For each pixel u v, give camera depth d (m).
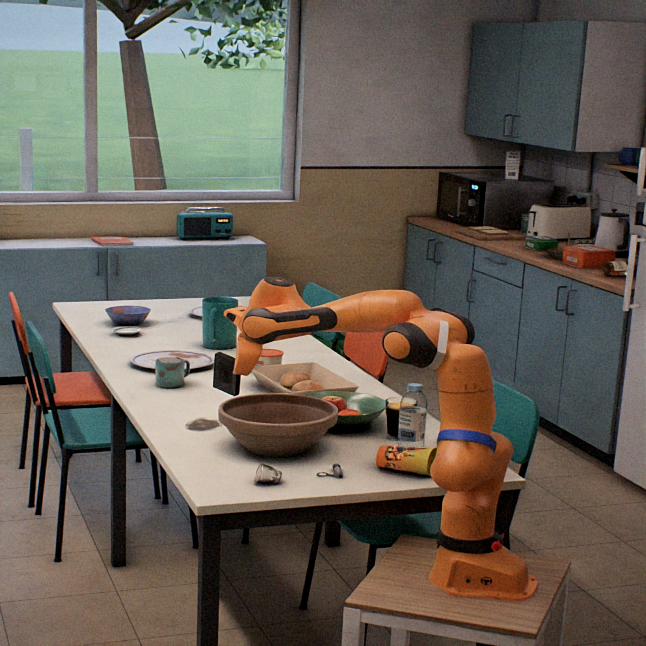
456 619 2.592
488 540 2.715
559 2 6.415
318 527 3.641
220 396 3.645
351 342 4.487
